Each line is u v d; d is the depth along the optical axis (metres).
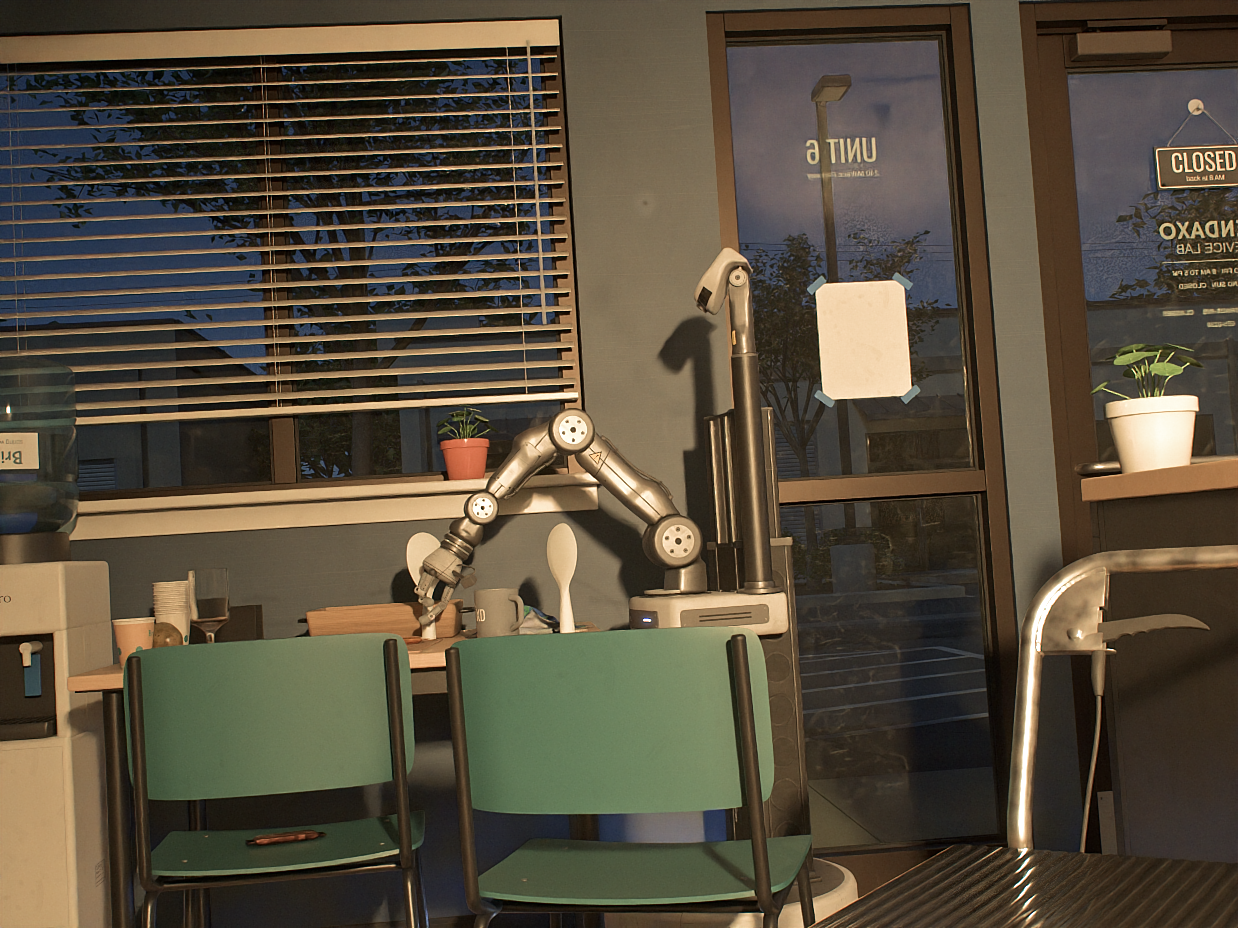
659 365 3.266
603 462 2.730
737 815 2.799
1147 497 1.651
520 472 2.701
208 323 3.238
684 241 3.289
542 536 3.221
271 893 3.126
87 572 2.921
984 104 3.365
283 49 3.257
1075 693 3.310
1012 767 1.238
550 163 3.306
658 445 3.255
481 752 1.828
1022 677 1.268
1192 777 1.579
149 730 2.087
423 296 3.265
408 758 2.147
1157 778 1.667
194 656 2.080
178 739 2.086
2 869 2.723
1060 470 3.340
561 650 1.778
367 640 2.121
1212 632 1.515
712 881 1.844
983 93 3.367
